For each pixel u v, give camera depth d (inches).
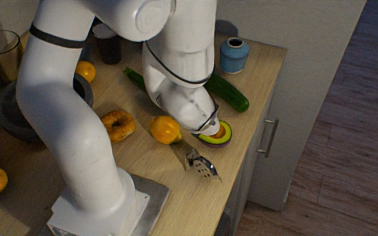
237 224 62.06
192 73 21.41
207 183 30.11
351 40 100.45
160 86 25.03
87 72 35.80
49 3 19.09
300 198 69.48
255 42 42.24
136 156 31.87
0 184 28.08
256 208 68.08
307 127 49.26
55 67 21.00
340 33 37.89
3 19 35.99
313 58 41.20
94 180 21.39
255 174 62.09
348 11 35.98
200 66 21.25
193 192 29.57
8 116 31.20
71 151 18.93
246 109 34.37
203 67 21.43
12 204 28.98
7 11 36.15
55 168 31.10
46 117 19.44
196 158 29.28
